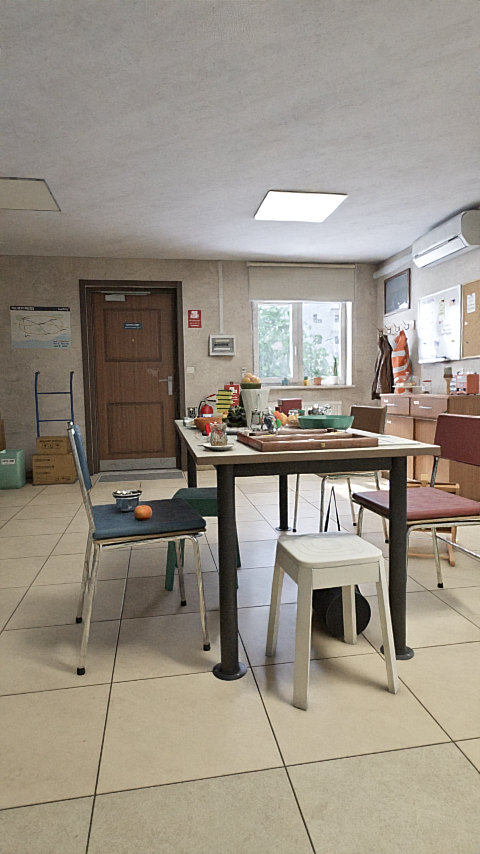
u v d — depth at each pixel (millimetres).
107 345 5726
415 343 5189
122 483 5109
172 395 5893
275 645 1793
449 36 2097
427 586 2373
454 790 1185
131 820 1119
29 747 1353
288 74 2328
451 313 4526
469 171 3432
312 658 1765
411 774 1235
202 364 5732
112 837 1078
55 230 4524
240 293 5745
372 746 1332
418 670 1680
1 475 4894
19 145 2953
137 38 2072
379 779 1221
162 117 2674
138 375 5809
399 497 1725
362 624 1921
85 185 3542
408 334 5325
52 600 2294
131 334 5757
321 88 2442
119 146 2984
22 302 5358
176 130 2811
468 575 2500
